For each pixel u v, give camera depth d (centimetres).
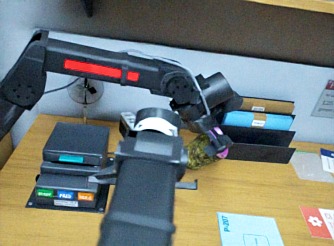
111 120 105.9
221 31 90.6
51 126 98.3
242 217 76.5
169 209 25.4
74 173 71.2
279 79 98.1
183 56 93.1
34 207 70.0
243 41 92.4
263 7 86.9
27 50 47.4
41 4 85.3
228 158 96.3
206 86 60.4
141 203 25.4
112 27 89.3
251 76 97.3
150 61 57.9
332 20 89.3
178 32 90.5
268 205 81.8
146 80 56.6
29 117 106.4
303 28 90.5
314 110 105.0
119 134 99.9
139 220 23.4
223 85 60.7
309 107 104.3
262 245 70.1
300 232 75.4
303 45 93.5
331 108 104.7
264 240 71.4
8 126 56.3
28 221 67.0
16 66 49.2
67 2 85.1
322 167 100.4
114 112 104.0
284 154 96.5
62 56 50.7
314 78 98.1
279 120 94.8
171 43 92.3
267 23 89.5
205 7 86.6
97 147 73.2
